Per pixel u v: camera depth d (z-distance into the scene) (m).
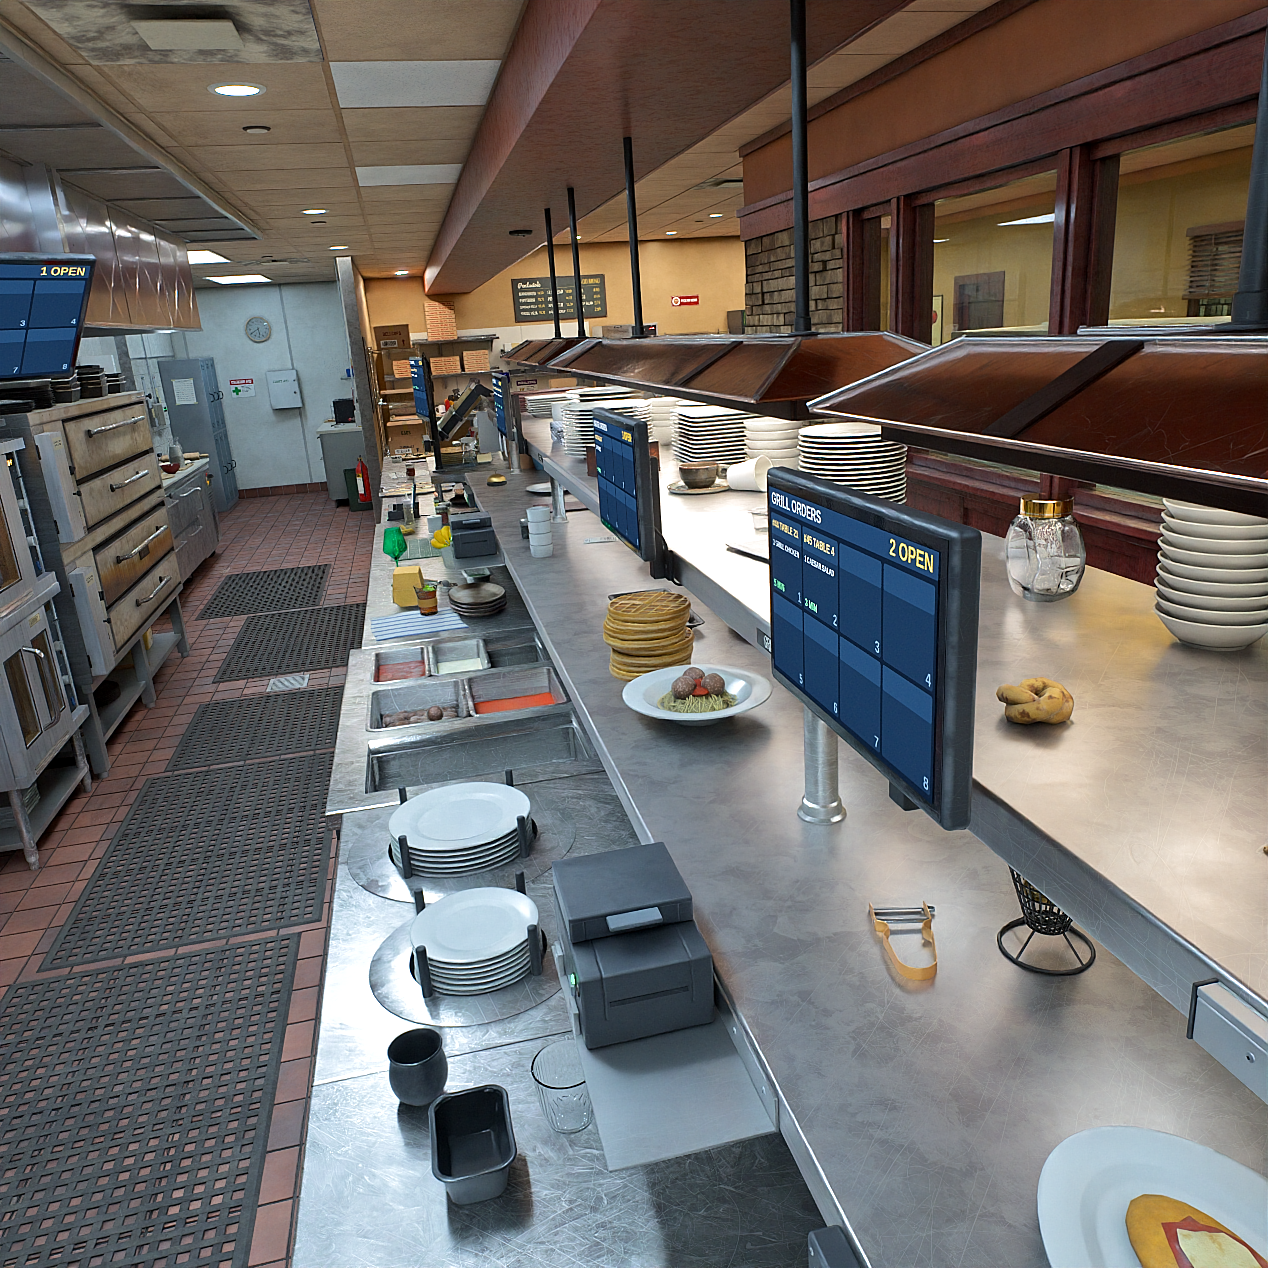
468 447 5.540
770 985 1.092
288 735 4.913
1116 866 0.671
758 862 1.339
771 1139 1.171
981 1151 0.860
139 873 3.694
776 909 1.231
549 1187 1.126
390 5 2.376
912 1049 0.984
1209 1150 0.818
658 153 3.295
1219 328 0.894
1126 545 3.437
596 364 2.733
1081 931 1.149
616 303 13.304
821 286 5.547
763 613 1.296
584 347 3.238
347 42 2.644
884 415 1.073
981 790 0.794
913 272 4.686
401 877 1.790
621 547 3.297
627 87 2.352
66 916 3.448
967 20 3.901
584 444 2.828
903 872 1.293
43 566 4.173
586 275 13.102
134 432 5.583
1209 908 0.619
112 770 4.648
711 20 1.869
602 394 3.521
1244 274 0.879
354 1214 1.108
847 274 5.214
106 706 5.034
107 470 5.111
